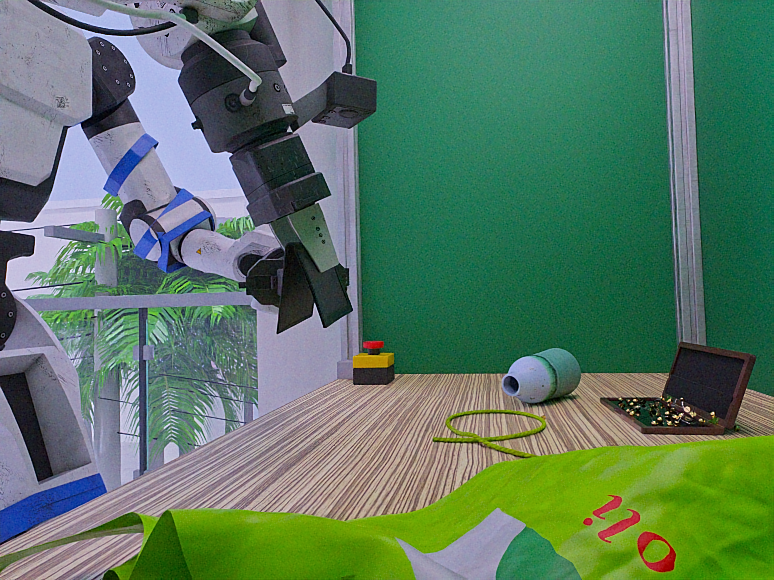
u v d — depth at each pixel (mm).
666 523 252
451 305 1131
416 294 1145
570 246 1093
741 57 837
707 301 995
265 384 1265
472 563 283
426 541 326
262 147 461
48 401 690
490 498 336
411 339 1144
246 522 169
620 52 1089
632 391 852
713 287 966
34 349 685
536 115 1114
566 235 1095
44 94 679
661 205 1065
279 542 161
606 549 245
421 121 1156
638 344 1063
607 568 238
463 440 562
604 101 1091
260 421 701
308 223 488
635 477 279
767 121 766
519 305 1106
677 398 707
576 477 297
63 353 723
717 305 952
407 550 149
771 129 756
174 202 934
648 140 1073
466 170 1135
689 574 240
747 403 735
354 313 1127
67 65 712
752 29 802
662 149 1068
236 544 164
